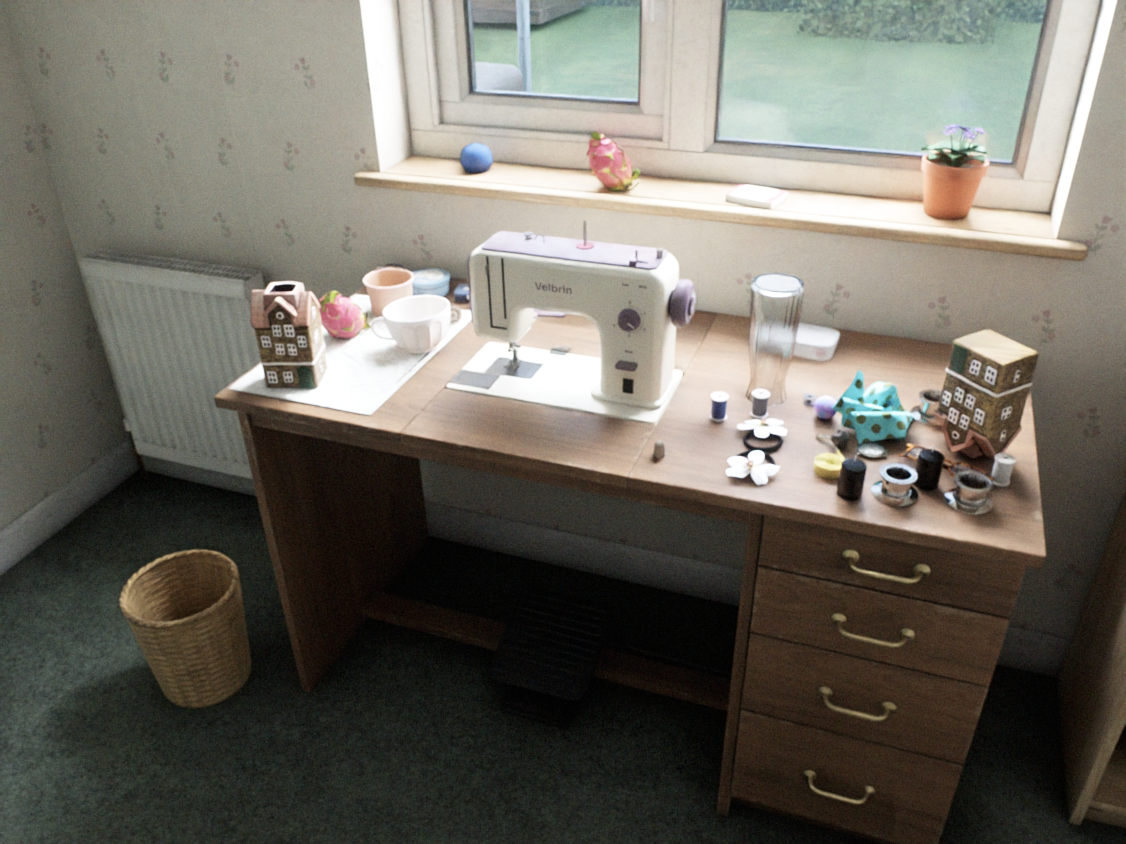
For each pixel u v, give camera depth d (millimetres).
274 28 1899
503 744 1881
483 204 1934
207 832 1719
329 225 2096
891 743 1478
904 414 1424
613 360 1517
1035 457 1392
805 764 1568
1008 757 1824
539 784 1798
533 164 1996
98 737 1911
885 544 1298
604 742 1881
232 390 1617
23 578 2343
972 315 1694
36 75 2177
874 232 1648
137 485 2685
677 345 1728
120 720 1949
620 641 2120
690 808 1746
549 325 1811
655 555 2231
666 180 1888
